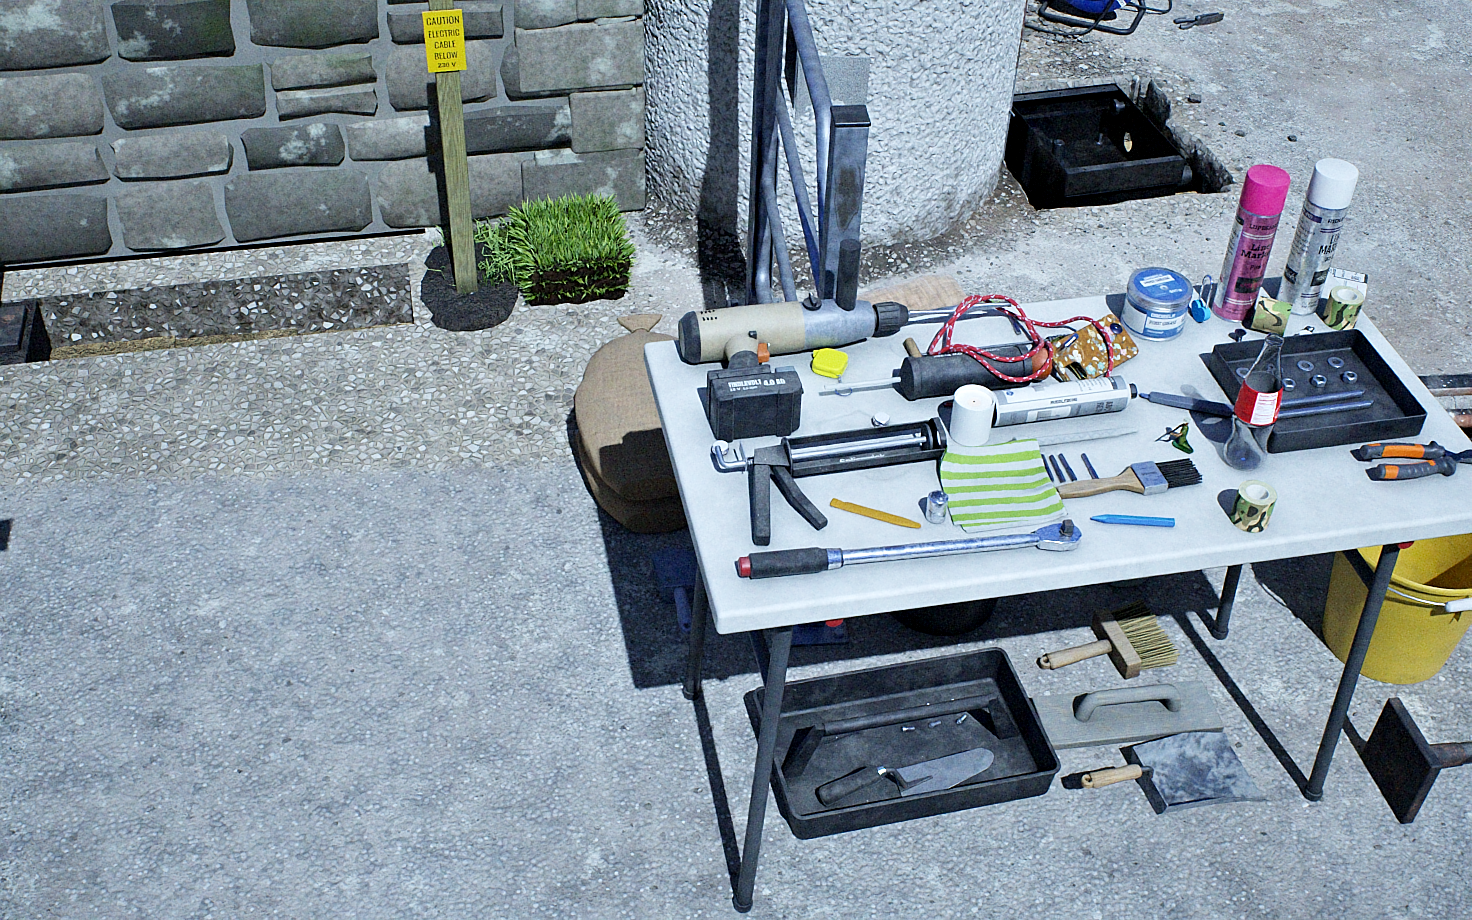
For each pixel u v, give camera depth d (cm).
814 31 364.8
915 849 271.5
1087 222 416.8
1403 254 408.3
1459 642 309.4
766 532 216.7
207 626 305.5
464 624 307.3
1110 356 247.3
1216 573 321.9
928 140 385.8
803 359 248.9
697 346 242.7
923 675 294.9
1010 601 314.9
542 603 311.8
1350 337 251.8
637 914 261.0
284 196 392.1
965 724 291.3
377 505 331.3
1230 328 257.2
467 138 392.1
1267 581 320.5
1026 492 226.5
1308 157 442.8
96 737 285.3
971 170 403.5
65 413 350.9
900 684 294.8
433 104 385.0
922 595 213.7
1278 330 253.9
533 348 371.6
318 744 285.2
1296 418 240.1
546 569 318.7
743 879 256.5
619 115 395.9
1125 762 286.1
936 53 372.8
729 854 269.9
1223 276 255.7
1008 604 314.3
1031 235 410.3
